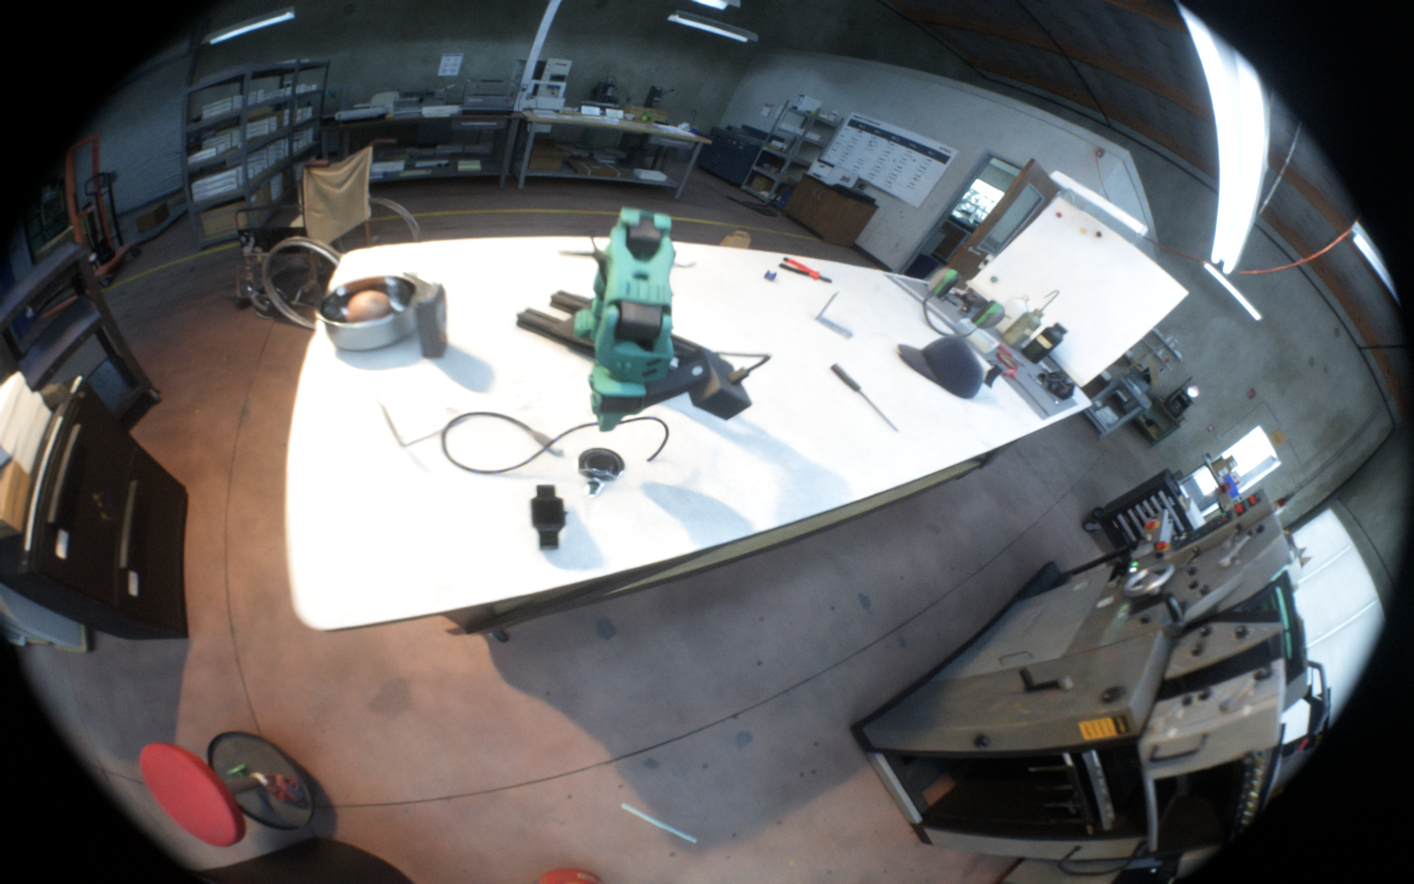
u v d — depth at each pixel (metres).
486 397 0.519
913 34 4.000
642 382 0.380
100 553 0.344
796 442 0.629
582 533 0.441
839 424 0.689
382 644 0.939
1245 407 3.156
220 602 0.763
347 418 0.433
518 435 0.497
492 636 1.035
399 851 0.468
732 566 1.475
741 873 0.679
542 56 3.649
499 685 0.985
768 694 1.181
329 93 2.460
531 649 1.091
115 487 0.474
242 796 0.311
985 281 1.592
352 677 0.833
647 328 0.329
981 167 2.945
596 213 3.255
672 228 3.412
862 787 0.977
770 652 1.287
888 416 0.752
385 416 0.402
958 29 3.288
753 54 4.472
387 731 0.764
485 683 0.976
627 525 0.463
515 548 0.407
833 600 1.487
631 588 0.993
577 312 0.631
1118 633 0.686
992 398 0.983
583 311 0.609
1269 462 2.880
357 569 0.333
